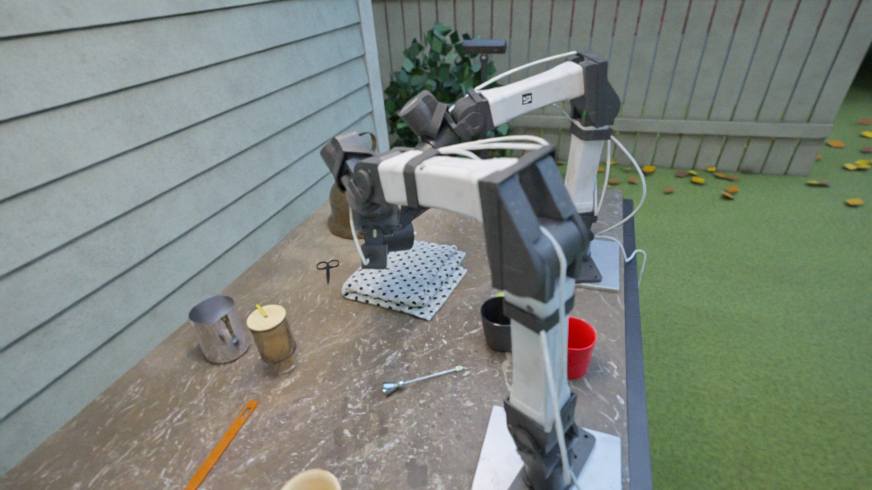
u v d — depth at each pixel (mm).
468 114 811
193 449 721
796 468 1525
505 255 427
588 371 804
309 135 1675
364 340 903
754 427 1655
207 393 814
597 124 850
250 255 1459
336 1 1738
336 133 1836
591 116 841
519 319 471
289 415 763
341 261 1151
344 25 1792
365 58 1986
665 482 1503
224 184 1317
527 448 562
